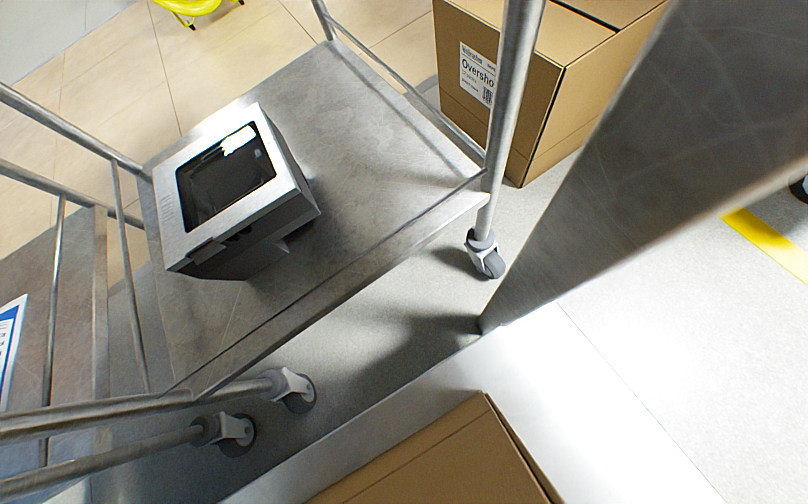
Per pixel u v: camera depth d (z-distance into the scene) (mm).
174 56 1121
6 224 964
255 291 316
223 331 306
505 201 568
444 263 550
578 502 222
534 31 143
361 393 498
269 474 281
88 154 1000
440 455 155
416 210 307
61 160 1032
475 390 269
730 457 362
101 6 1588
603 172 64
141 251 750
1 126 1295
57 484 256
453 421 214
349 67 422
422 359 496
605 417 239
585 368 255
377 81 396
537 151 464
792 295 408
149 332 647
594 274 91
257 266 311
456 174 312
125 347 647
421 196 312
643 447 226
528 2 129
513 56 155
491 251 463
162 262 364
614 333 445
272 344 289
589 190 71
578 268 97
